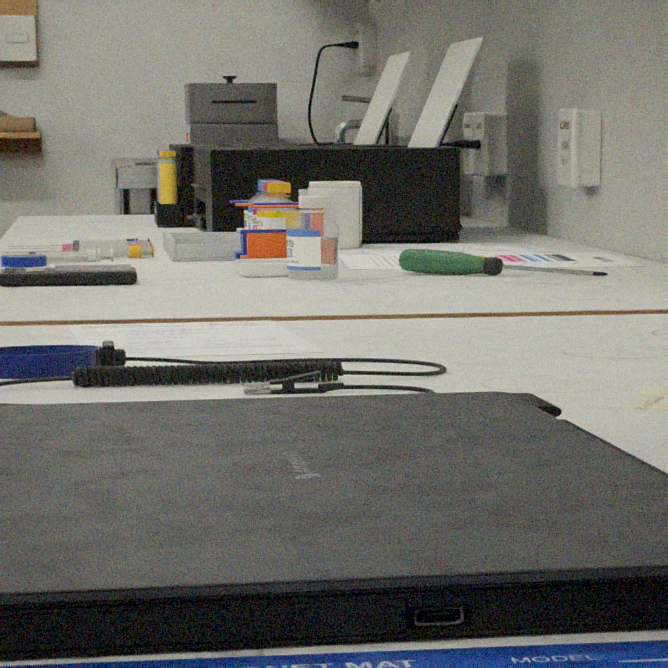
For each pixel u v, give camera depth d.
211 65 4.060
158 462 0.719
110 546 0.575
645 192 2.082
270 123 3.783
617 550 0.565
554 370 1.139
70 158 4.058
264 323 1.418
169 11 4.030
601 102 2.249
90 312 1.516
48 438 0.776
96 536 0.589
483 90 2.920
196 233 2.316
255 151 2.337
